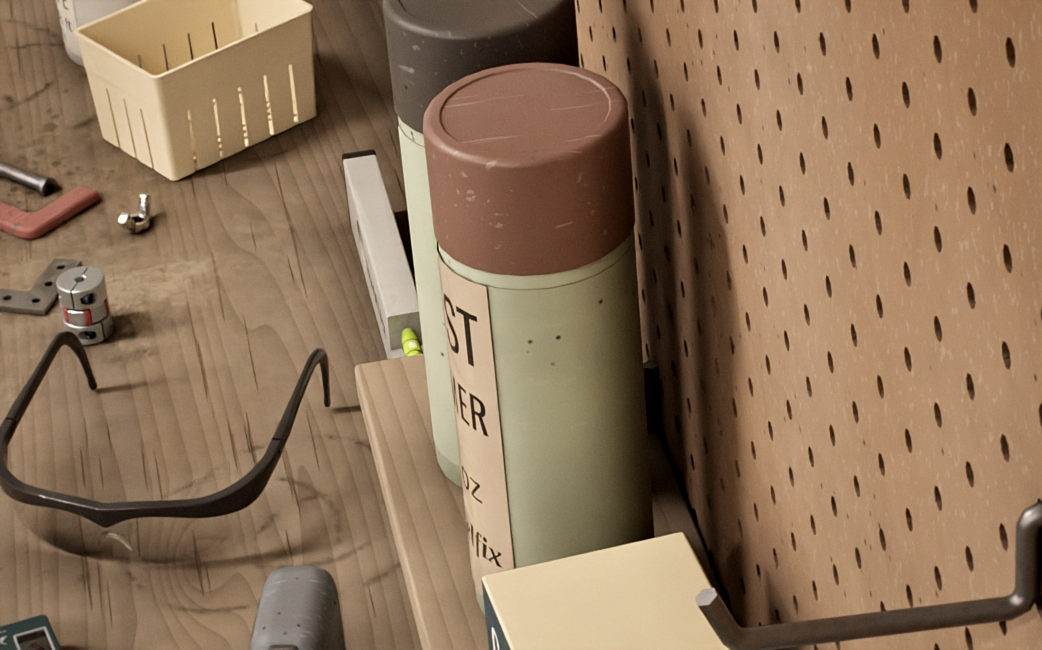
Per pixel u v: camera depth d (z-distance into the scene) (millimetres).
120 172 2067
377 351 1857
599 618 968
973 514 723
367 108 2114
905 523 795
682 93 1013
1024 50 619
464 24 1045
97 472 1775
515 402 1017
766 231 912
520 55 1045
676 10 999
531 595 980
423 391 1215
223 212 2011
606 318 1006
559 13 1050
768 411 957
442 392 1136
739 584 1063
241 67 2043
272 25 2045
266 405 1818
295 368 1849
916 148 719
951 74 677
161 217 2012
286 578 1562
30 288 1951
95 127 2123
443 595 1105
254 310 1908
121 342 1889
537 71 1013
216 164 2065
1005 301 664
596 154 971
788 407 926
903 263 750
